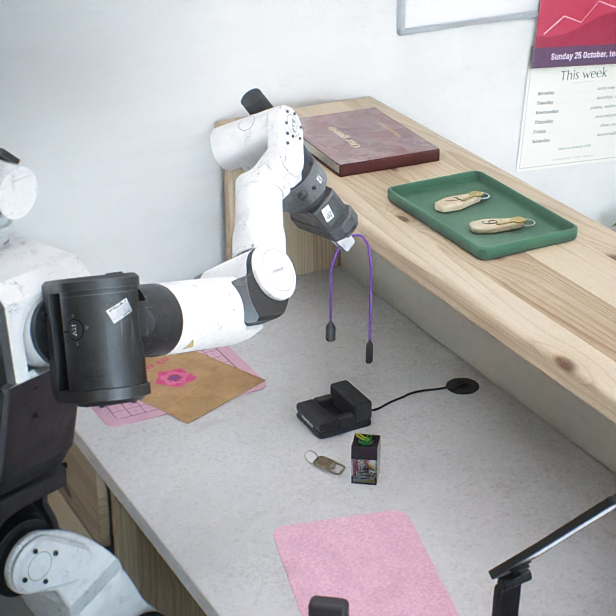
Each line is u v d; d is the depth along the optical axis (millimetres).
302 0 2942
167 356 2778
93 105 2797
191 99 2897
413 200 2563
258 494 2375
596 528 2311
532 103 3331
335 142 2757
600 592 2165
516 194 2558
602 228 2482
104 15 2742
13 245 1894
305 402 2582
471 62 3209
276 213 2079
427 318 2894
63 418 1930
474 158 2768
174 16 2814
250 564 2206
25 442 1887
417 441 2532
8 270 1821
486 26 3194
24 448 1891
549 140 3396
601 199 3553
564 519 2332
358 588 2155
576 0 3271
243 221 2062
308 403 2579
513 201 2566
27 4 2660
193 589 2172
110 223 2906
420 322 2921
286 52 2967
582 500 2381
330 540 2261
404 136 2796
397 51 3101
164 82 2854
